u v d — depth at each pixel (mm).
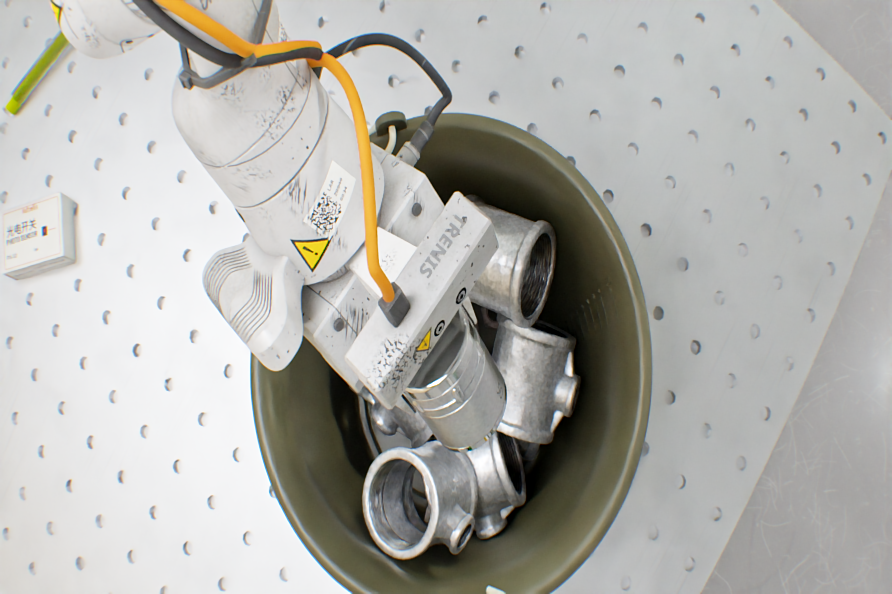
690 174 935
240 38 378
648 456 903
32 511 911
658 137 941
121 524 908
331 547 673
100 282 939
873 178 930
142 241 943
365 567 677
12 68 974
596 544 665
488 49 957
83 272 941
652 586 887
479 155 718
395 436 906
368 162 398
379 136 704
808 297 917
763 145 937
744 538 1677
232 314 465
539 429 758
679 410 907
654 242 928
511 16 961
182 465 926
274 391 693
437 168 736
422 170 735
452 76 954
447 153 720
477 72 954
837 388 1705
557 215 725
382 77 956
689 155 938
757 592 1663
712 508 894
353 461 842
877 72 1781
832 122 938
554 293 840
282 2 970
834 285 917
